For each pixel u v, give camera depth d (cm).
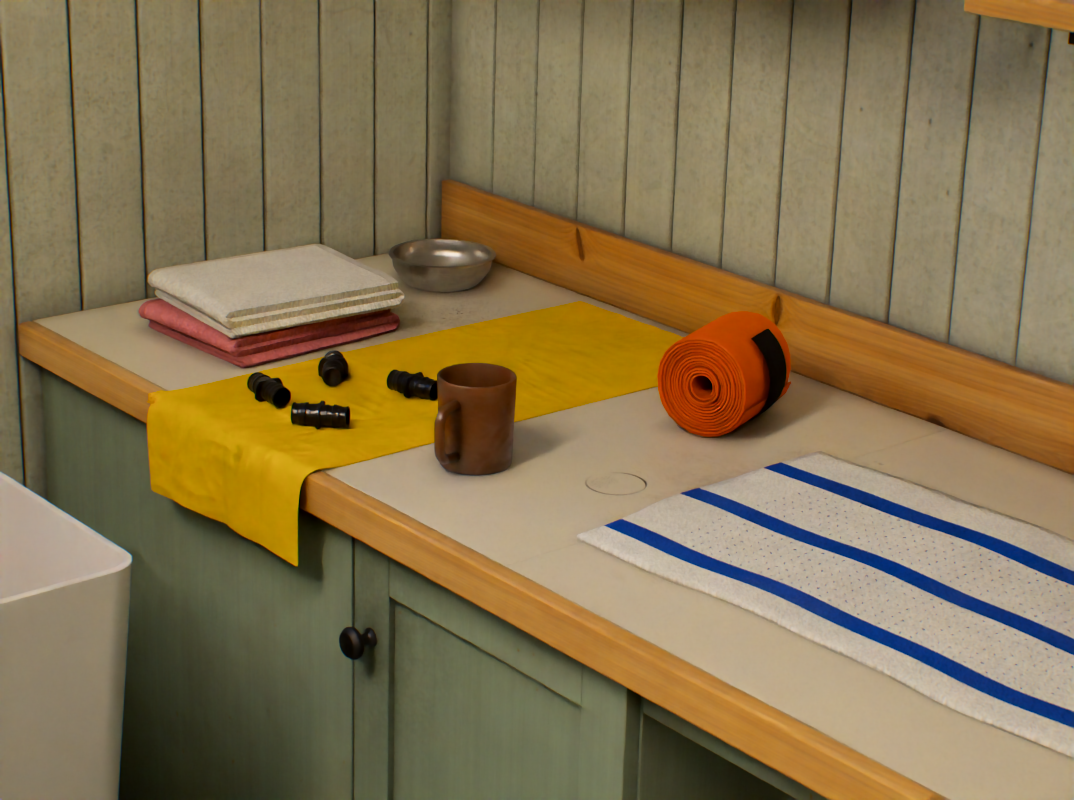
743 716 180.3
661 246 276.3
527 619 200.6
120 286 277.8
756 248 263.4
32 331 266.7
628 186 278.8
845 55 246.9
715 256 269.1
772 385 238.6
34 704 205.5
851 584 202.5
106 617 207.5
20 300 269.2
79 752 210.8
